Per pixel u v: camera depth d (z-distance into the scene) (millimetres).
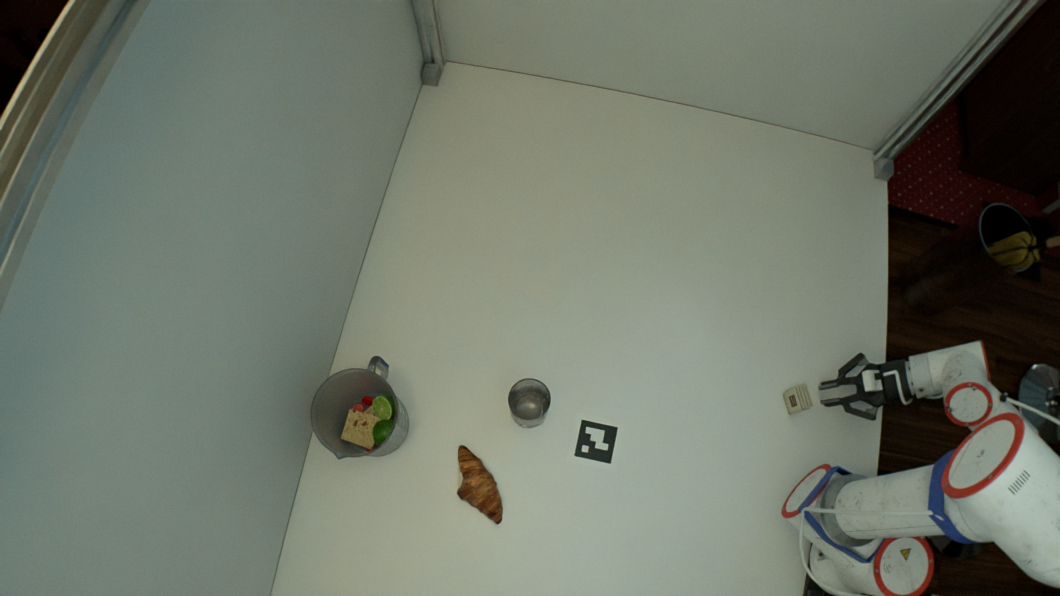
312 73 878
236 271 790
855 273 1287
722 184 1352
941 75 1084
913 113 1204
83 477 541
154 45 530
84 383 529
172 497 716
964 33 976
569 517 1139
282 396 1015
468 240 1310
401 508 1144
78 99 413
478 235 1314
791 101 1308
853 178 1360
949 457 633
